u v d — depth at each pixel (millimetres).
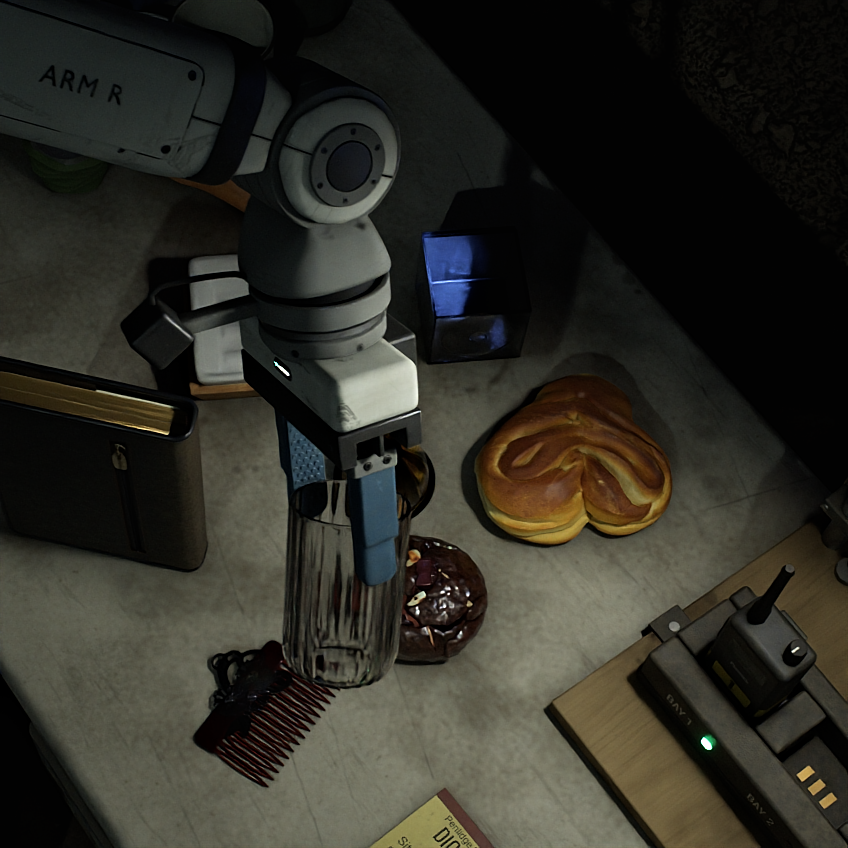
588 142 2139
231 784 1258
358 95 809
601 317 1458
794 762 1260
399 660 1309
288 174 800
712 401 1428
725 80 1973
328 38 1573
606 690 1290
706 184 2033
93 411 1145
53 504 1264
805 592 1337
